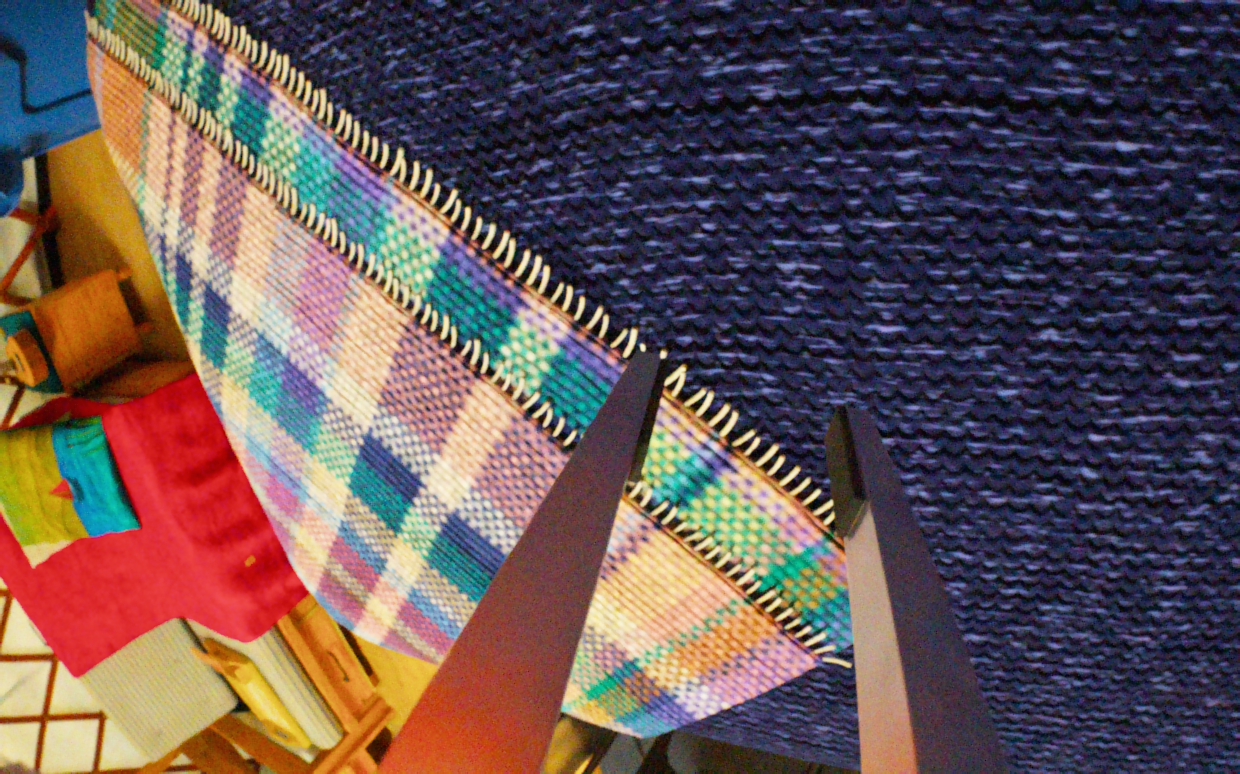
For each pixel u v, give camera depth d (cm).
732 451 41.5
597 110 35.2
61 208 204.2
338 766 241.1
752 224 34.7
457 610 65.8
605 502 9.8
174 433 176.5
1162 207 24.4
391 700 261.5
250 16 42.1
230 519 193.6
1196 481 29.0
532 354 44.9
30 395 235.0
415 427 54.2
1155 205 24.6
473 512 56.2
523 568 8.4
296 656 218.5
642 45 32.2
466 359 47.6
